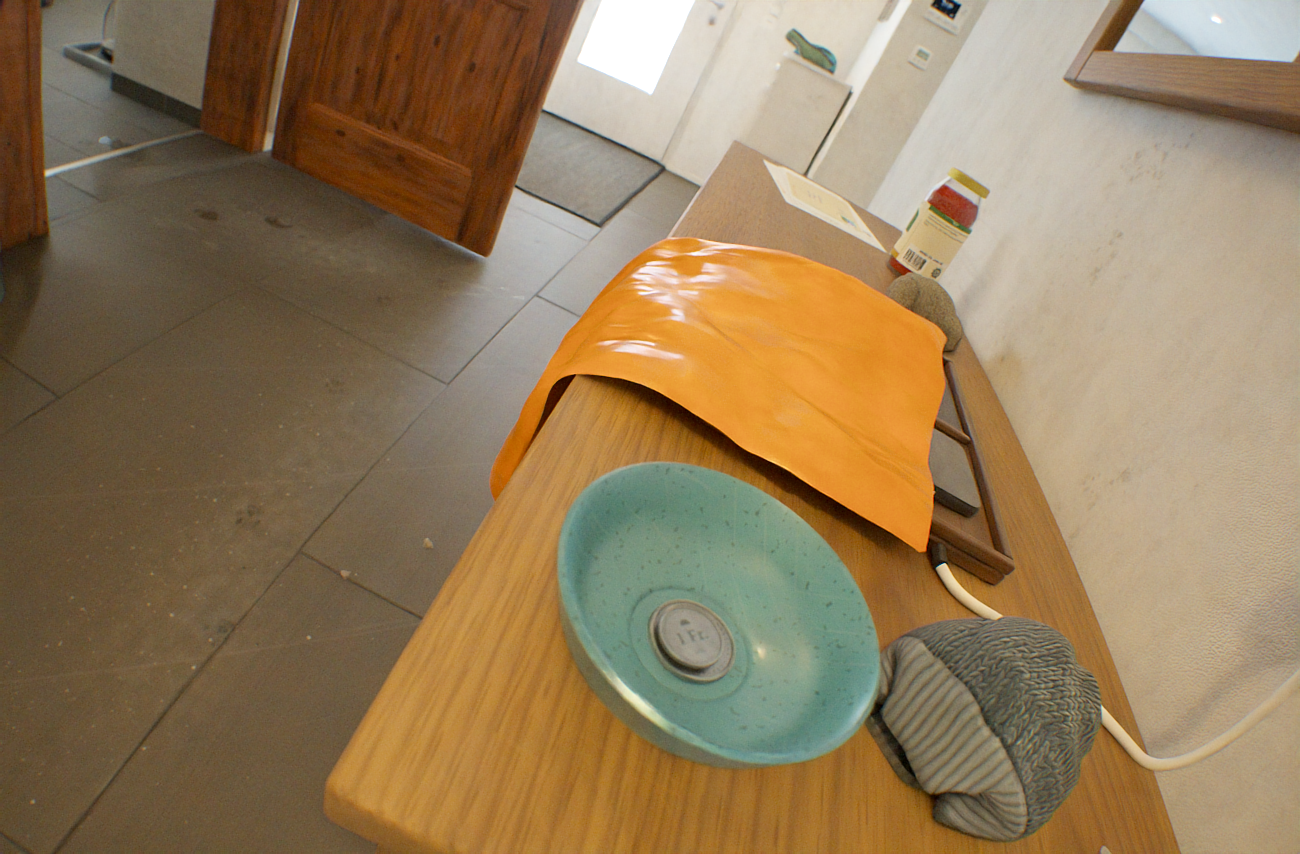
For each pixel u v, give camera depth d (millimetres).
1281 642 232
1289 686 202
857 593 213
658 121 3821
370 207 2038
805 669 207
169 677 764
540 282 2105
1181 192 433
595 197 2958
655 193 3419
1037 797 182
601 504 206
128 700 711
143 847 593
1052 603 333
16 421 909
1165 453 362
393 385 1441
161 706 730
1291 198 317
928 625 238
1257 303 324
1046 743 188
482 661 178
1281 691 205
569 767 163
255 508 1042
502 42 1691
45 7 2359
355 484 1186
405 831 134
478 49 1708
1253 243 341
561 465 257
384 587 1047
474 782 150
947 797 189
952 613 287
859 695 181
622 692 150
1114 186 535
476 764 154
